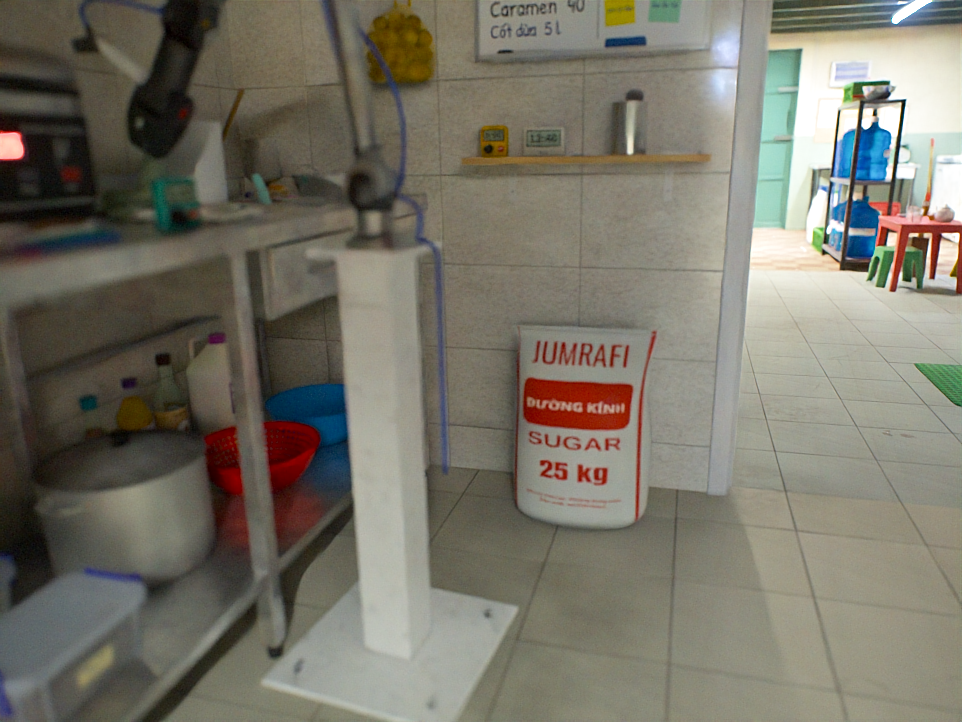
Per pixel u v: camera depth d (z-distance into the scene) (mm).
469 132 2007
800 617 1537
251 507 1344
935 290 4988
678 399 2054
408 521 1347
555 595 1628
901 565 1722
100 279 909
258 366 2274
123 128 1748
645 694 1327
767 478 2188
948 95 7962
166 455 1357
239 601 1289
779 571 1706
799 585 1650
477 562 1765
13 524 1519
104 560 1283
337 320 2276
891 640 1461
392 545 1345
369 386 1270
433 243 1266
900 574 1686
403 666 1392
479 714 1287
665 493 2103
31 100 1026
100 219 1366
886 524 1910
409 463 1329
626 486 1857
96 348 1706
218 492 1707
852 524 1913
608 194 1953
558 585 1666
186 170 1528
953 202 7298
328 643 1461
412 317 1290
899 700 1303
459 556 1793
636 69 1850
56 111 1068
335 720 1279
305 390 2140
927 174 8219
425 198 2006
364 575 1390
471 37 1937
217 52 2070
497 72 1943
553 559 1773
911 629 1493
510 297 2105
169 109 1252
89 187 1119
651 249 1961
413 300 1288
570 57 1859
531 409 1852
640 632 1498
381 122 2066
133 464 1312
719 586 1651
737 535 1868
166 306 1346
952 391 2915
